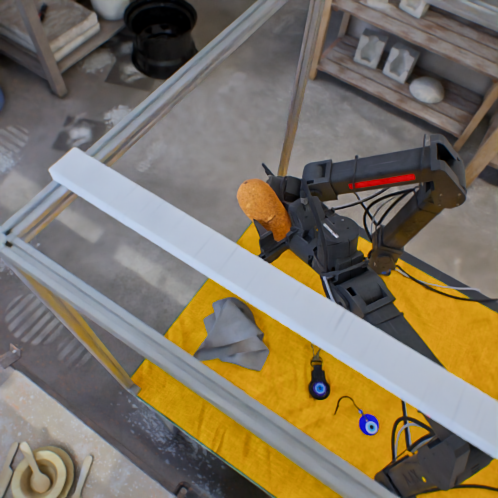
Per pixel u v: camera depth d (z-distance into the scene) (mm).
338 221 672
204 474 1704
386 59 2791
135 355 1908
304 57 842
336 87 2811
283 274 376
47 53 2362
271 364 1006
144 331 360
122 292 2044
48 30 2515
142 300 2031
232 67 2838
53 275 384
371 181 827
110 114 2573
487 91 2621
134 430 1763
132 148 2461
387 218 2344
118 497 978
